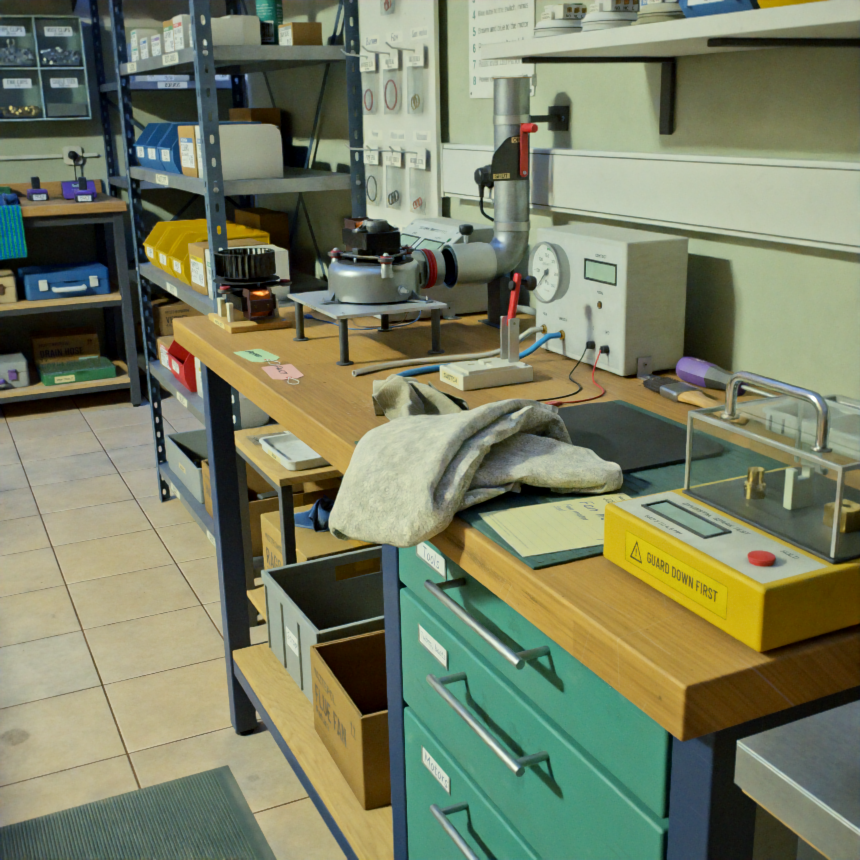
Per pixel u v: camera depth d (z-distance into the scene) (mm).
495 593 919
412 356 1627
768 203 1338
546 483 1012
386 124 2368
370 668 1855
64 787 2041
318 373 1535
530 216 1934
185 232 2981
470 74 2050
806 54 1300
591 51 1311
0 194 4309
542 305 1621
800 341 1377
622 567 854
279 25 2618
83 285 4510
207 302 2605
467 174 2043
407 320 1904
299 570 2108
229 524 2060
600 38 1220
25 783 2056
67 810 1971
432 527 954
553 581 847
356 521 1008
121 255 4495
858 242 1219
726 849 771
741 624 731
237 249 1910
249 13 3237
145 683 2407
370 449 1063
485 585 935
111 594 2859
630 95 1622
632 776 839
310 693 1924
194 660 2504
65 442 4200
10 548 3180
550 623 839
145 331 3391
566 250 1539
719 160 1411
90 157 4900
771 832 866
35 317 4972
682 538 790
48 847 1869
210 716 2270
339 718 1689
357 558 2160
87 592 2874
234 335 1810
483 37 1986
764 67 1365
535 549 898
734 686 709
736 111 1422
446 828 1108
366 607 2199
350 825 1600
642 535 822
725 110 1441
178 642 2591
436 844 1248
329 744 1768
